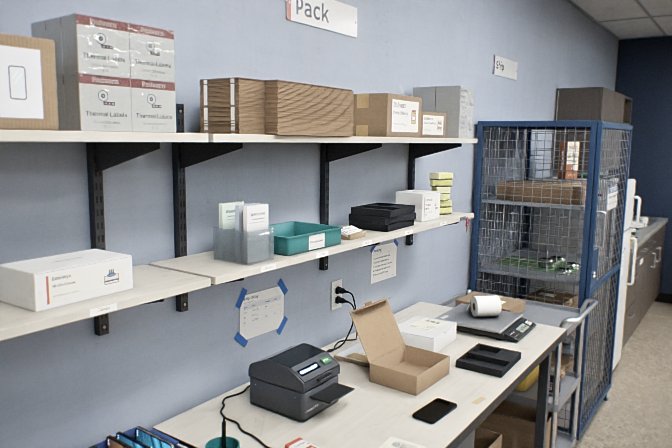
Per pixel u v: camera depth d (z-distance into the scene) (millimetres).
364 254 2496
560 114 4598
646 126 6271
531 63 4049
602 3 4716
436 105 2563
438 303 3156
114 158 1374
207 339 1798
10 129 1017
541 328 2534
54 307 1149
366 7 2340
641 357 4714
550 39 4353
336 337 2379
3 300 1179
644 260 5154
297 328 2162
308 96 1633
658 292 6259
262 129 1549
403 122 2141
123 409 1571
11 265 1173
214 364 1832
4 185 1269
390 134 2067
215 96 1525
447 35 2952
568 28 4716
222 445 1379
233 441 1388
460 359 2092
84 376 1468
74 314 1127
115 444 1400
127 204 1524
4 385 1308
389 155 2592
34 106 1042
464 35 3117
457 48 3061
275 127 1540
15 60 1011
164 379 1676
